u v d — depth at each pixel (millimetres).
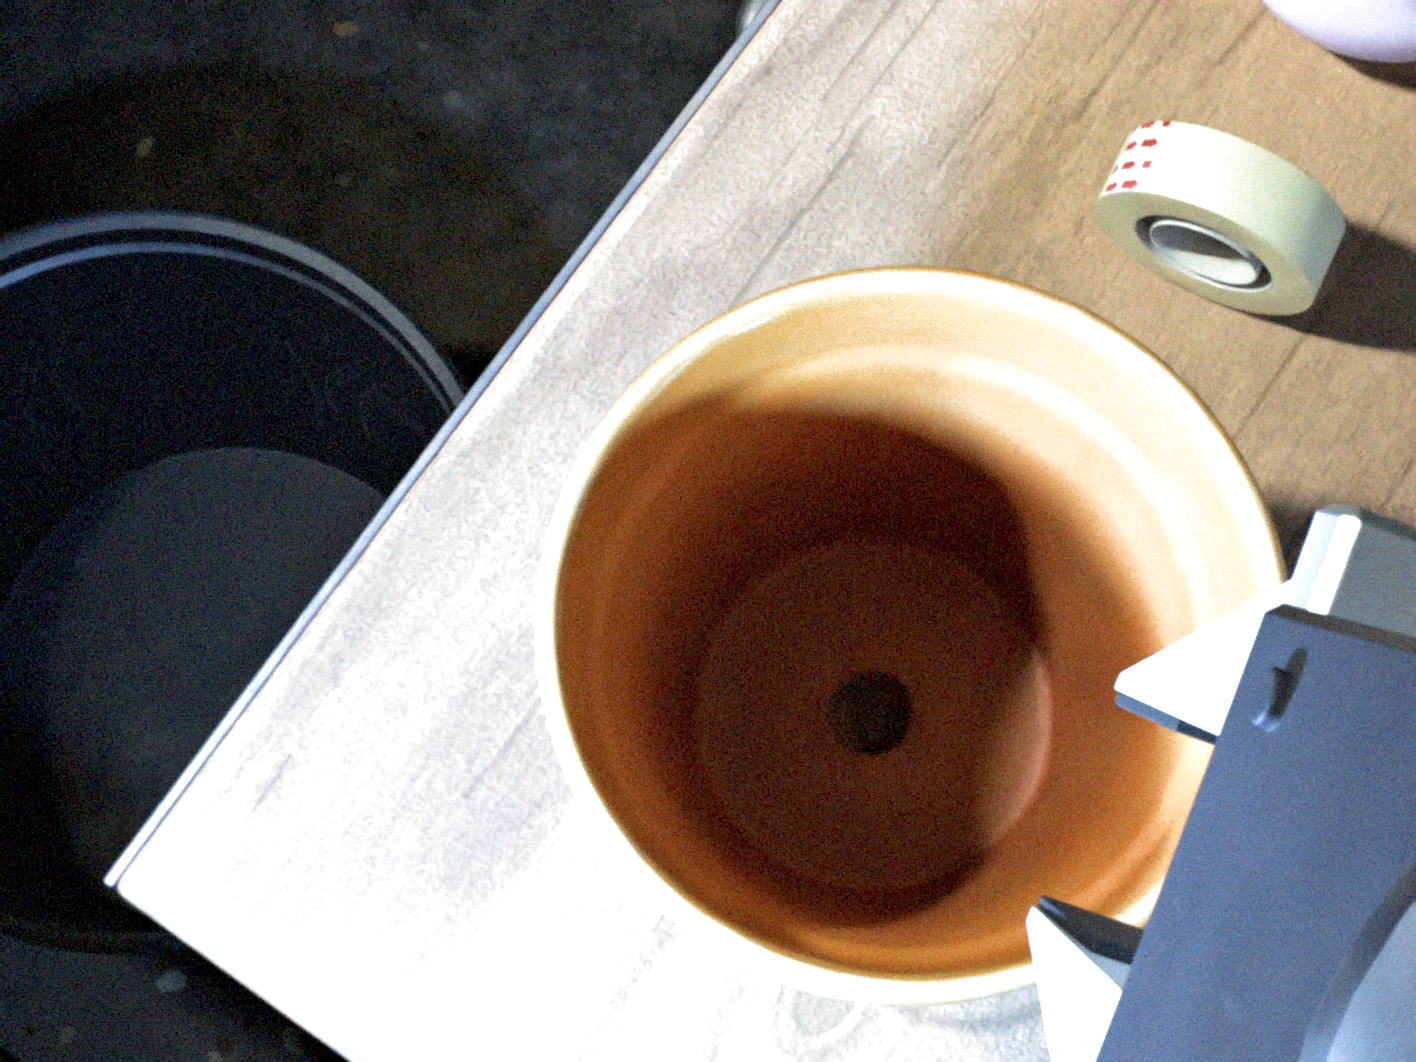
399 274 1665
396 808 670
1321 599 307
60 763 1584
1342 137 718
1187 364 702
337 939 662
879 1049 659
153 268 1391
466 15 1706
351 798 671
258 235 1348
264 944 661
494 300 1662
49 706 1592
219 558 1616
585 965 662
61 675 1596
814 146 714
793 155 713
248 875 665
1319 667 276
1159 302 706
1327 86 722
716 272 705
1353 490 695
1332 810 258
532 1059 656
